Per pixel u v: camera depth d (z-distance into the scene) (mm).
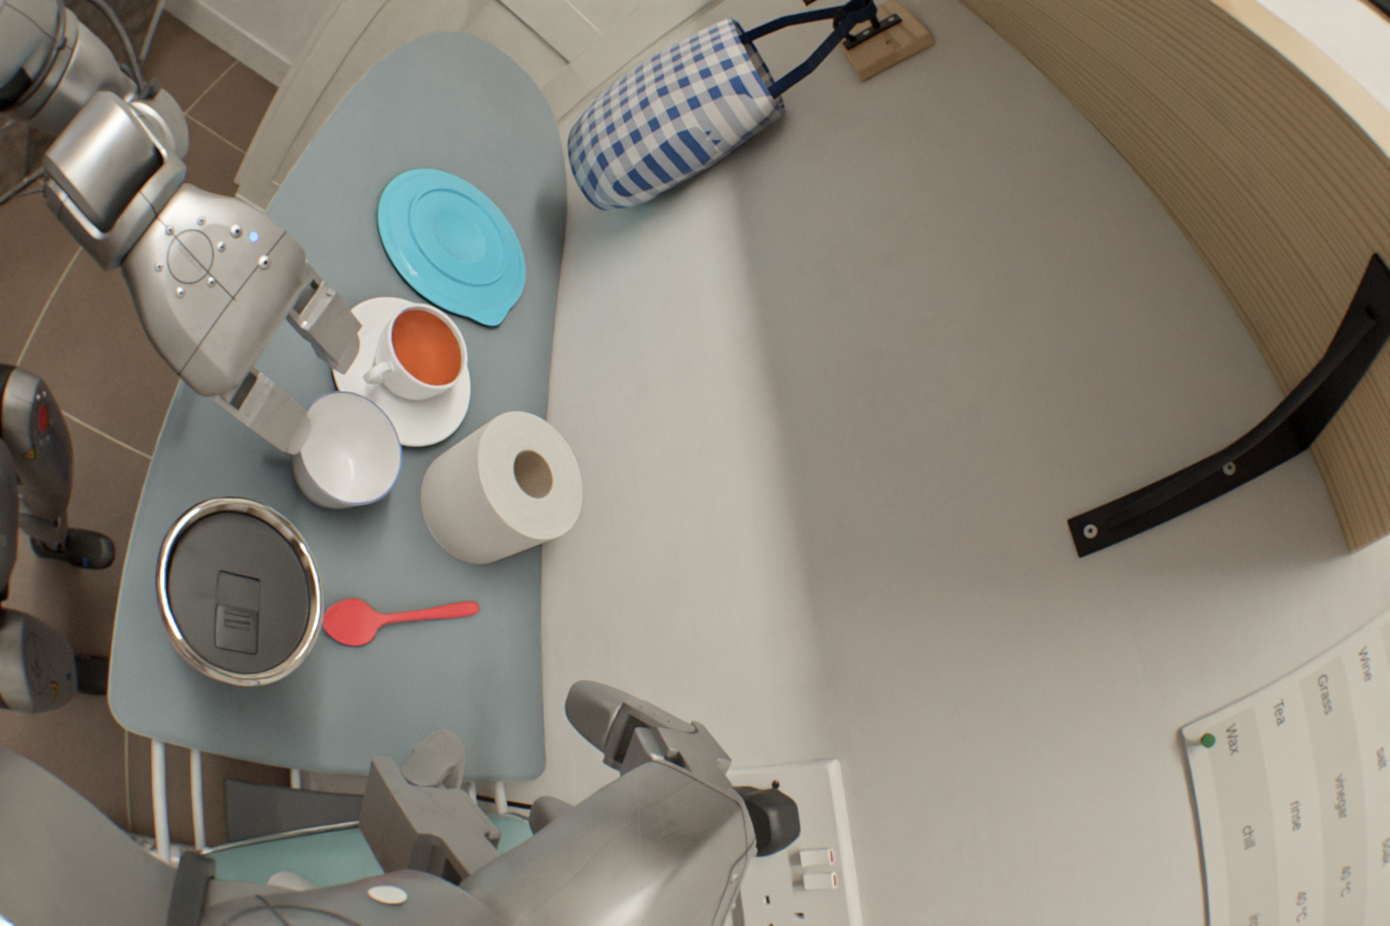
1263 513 219
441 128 638
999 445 336
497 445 431
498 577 487
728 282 546
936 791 269
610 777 398
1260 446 229
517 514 421
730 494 445
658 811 107
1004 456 331
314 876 192
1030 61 425
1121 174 343
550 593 523
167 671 209
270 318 203
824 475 403
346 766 289
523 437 459
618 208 639
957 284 397
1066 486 300
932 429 368
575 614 493
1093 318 325
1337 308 148
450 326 482
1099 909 180
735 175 614
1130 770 212
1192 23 160
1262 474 225
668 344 561
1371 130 87
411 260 520
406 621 390
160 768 180
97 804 338
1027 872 216
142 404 747
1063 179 372
